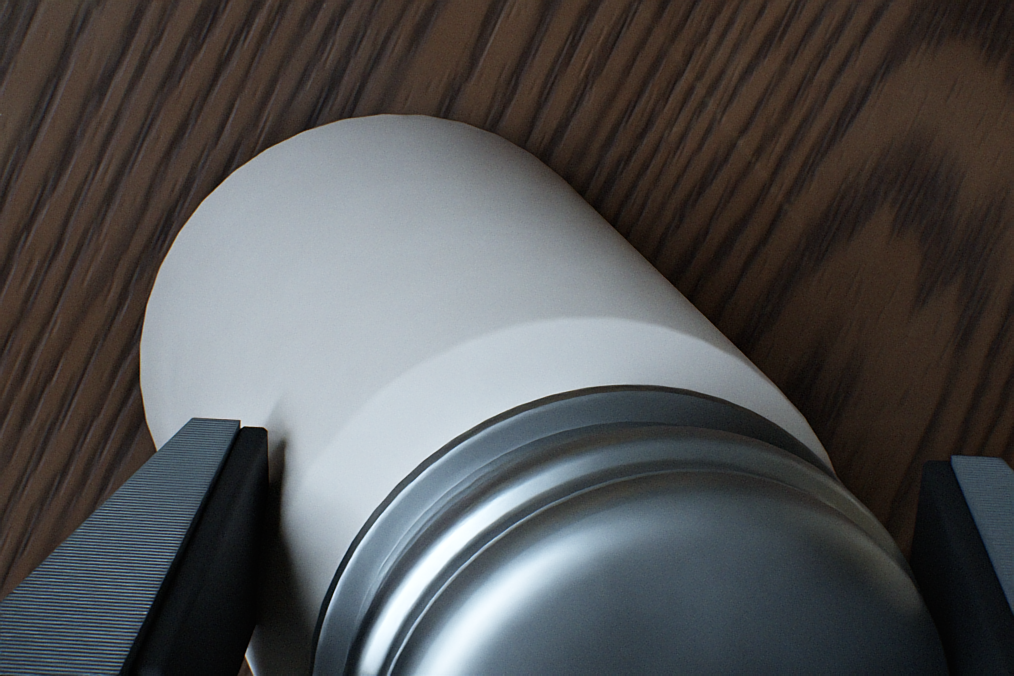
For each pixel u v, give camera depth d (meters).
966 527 0.113
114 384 0.198
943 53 0.213
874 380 0.221
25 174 0.191
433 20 0.197
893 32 0.210
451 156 0.172
